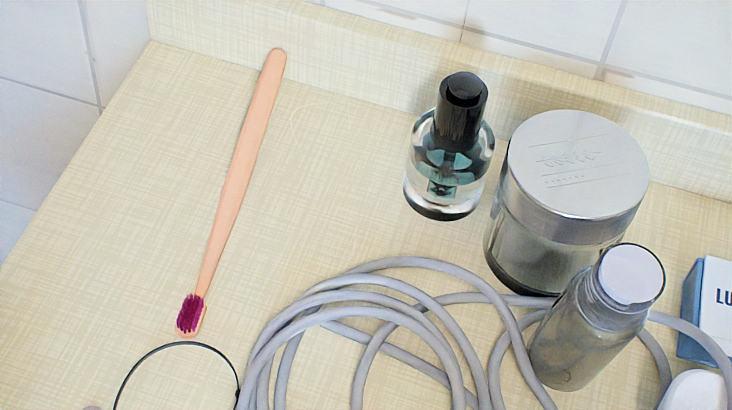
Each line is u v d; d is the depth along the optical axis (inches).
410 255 20.36
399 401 18.40
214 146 21.73
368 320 19.38
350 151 21.91
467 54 21.14
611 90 20.78
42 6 24.64
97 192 20.78
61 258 19.76
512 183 18.13
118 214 20.48
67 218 20.34
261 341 18.54
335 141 22.05
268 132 22.08
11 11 25.14
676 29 19.48
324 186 21.28
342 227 20.67
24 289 19.28
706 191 21.64
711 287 19.19
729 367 17.74
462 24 20.99
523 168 18.14
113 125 21.89
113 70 25.62
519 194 18.02
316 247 20.32
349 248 20.36
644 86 20.74
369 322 19.35
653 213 21.44
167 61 23.16
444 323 19.12
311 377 18.57
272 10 21.61
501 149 22.24
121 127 21.87
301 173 21.45
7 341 18.60
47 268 19.60
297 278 19.84
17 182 31.07
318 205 20.96
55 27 25.07
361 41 21.46
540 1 19.95
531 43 20.81
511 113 21.68
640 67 20.41
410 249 20.45
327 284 19.30
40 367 18.33
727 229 21.32
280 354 18.81
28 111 28.10
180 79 22.85
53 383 18.16
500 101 21.51
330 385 18.49
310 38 21.86
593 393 18.77
